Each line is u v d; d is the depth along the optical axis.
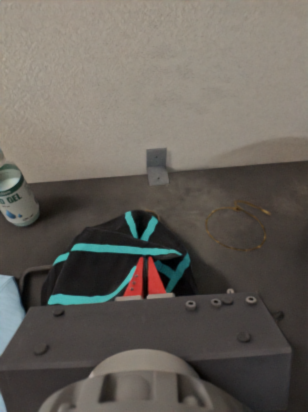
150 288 0.195
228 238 0.351
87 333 0.141
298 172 0.418
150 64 0.303
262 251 0.340
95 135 0.370
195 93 0.337
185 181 0.408
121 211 0.376
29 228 0.360
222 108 0.358
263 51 0.304
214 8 0.265
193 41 0.288
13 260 0.333
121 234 0.302
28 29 0.262
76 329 0.145
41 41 0.271
